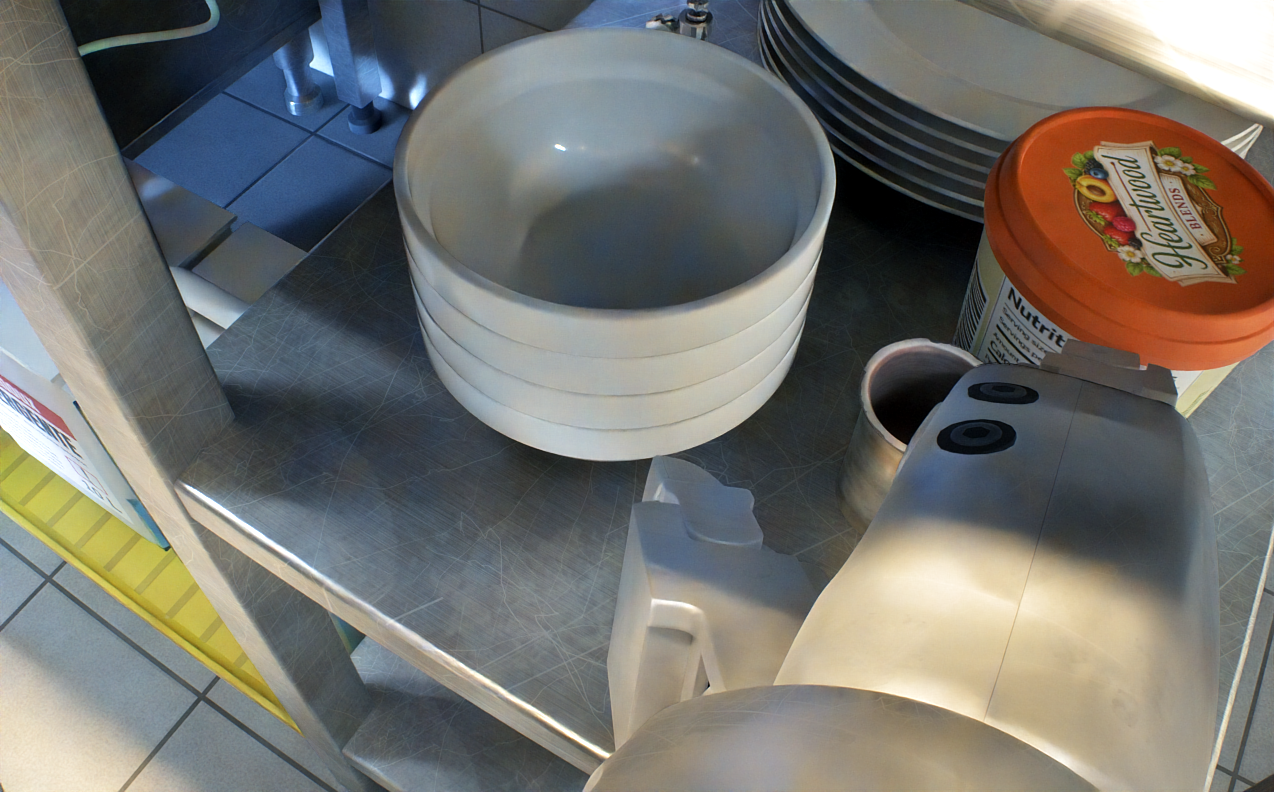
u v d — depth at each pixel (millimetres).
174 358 364
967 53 486
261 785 822
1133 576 90
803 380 437
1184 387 342
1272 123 62
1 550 931
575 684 355
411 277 345
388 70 1288
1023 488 100
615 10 586
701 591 128
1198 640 88
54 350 348
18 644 878
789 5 478
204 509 392
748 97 374
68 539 903
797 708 70
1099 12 63
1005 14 68
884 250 483
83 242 304
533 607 372
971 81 473
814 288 467
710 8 592
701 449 414
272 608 504
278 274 755
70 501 926
